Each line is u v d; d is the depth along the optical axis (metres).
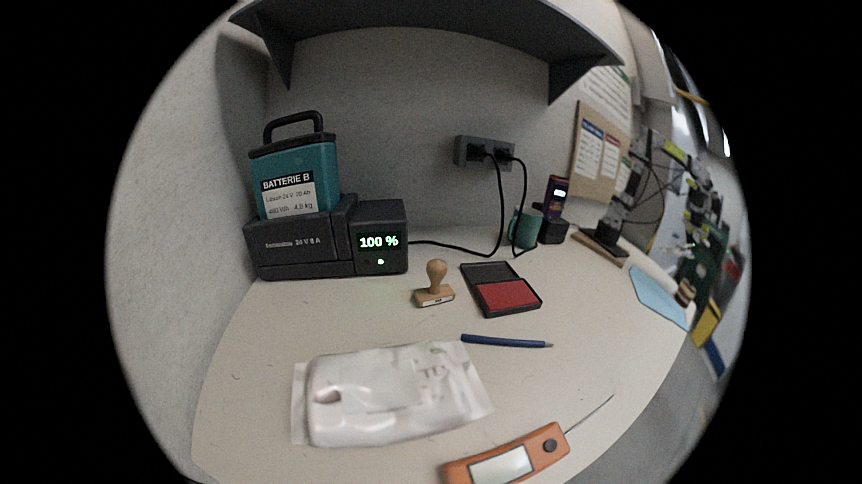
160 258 0.089
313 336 0.246
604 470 0.353
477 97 0.393
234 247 0.286
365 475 0.110
